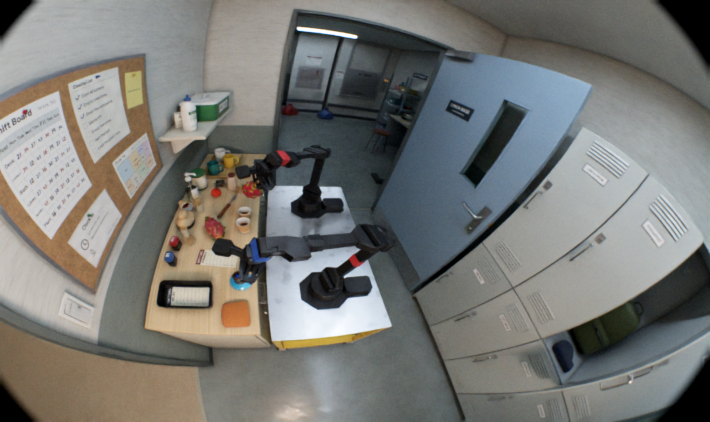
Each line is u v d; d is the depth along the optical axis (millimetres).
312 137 3918
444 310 1313
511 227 905
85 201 309
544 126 677
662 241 220
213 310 628
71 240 253
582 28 301
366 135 4555
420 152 1575
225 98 944
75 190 270
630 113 410
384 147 3851
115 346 300
